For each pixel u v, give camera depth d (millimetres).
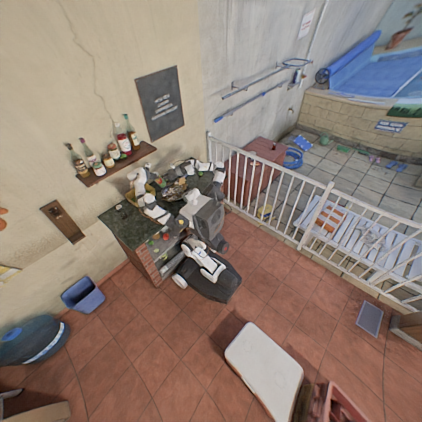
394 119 3649
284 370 1653
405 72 4573
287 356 1708
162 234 2407
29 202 1561
